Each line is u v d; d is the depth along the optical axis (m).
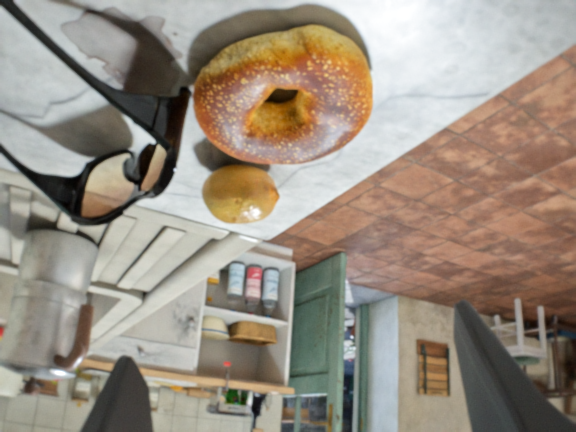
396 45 0.230
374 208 2.360
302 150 0.274
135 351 2.228
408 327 3.708
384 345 3.742
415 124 0.290
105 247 0.558
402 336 3.647
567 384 4.615
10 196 0.441
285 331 2.736
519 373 0.076
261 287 3.136
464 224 2.456
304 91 0.238
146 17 0.222
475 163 1.906
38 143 0.336
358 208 2.373
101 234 0.535
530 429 0.067
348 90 0.232
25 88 0.276
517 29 0.211
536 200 2.151
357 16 0.215
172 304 2.399
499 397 0.075
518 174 1.952
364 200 2.289
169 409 2.601
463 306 0.093
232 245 0.505
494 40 0.219
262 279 3.159
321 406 9.491
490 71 0.240
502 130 1.680
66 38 0.236
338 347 2.685
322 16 0.217
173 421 2.589
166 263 0.616
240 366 2.884
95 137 0.326
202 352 2.794
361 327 3.991
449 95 0.262
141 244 0.556
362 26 0.221
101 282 0.724
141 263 0.605
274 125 0.267
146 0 0.212
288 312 2.763
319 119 0.251
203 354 2.793
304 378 2.910
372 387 3.726
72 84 0.272
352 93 0.234
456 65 0.239
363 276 3.361
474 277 3.244
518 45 0.220
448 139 1.768
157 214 0.444
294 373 3.051
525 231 2.483
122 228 0.498
